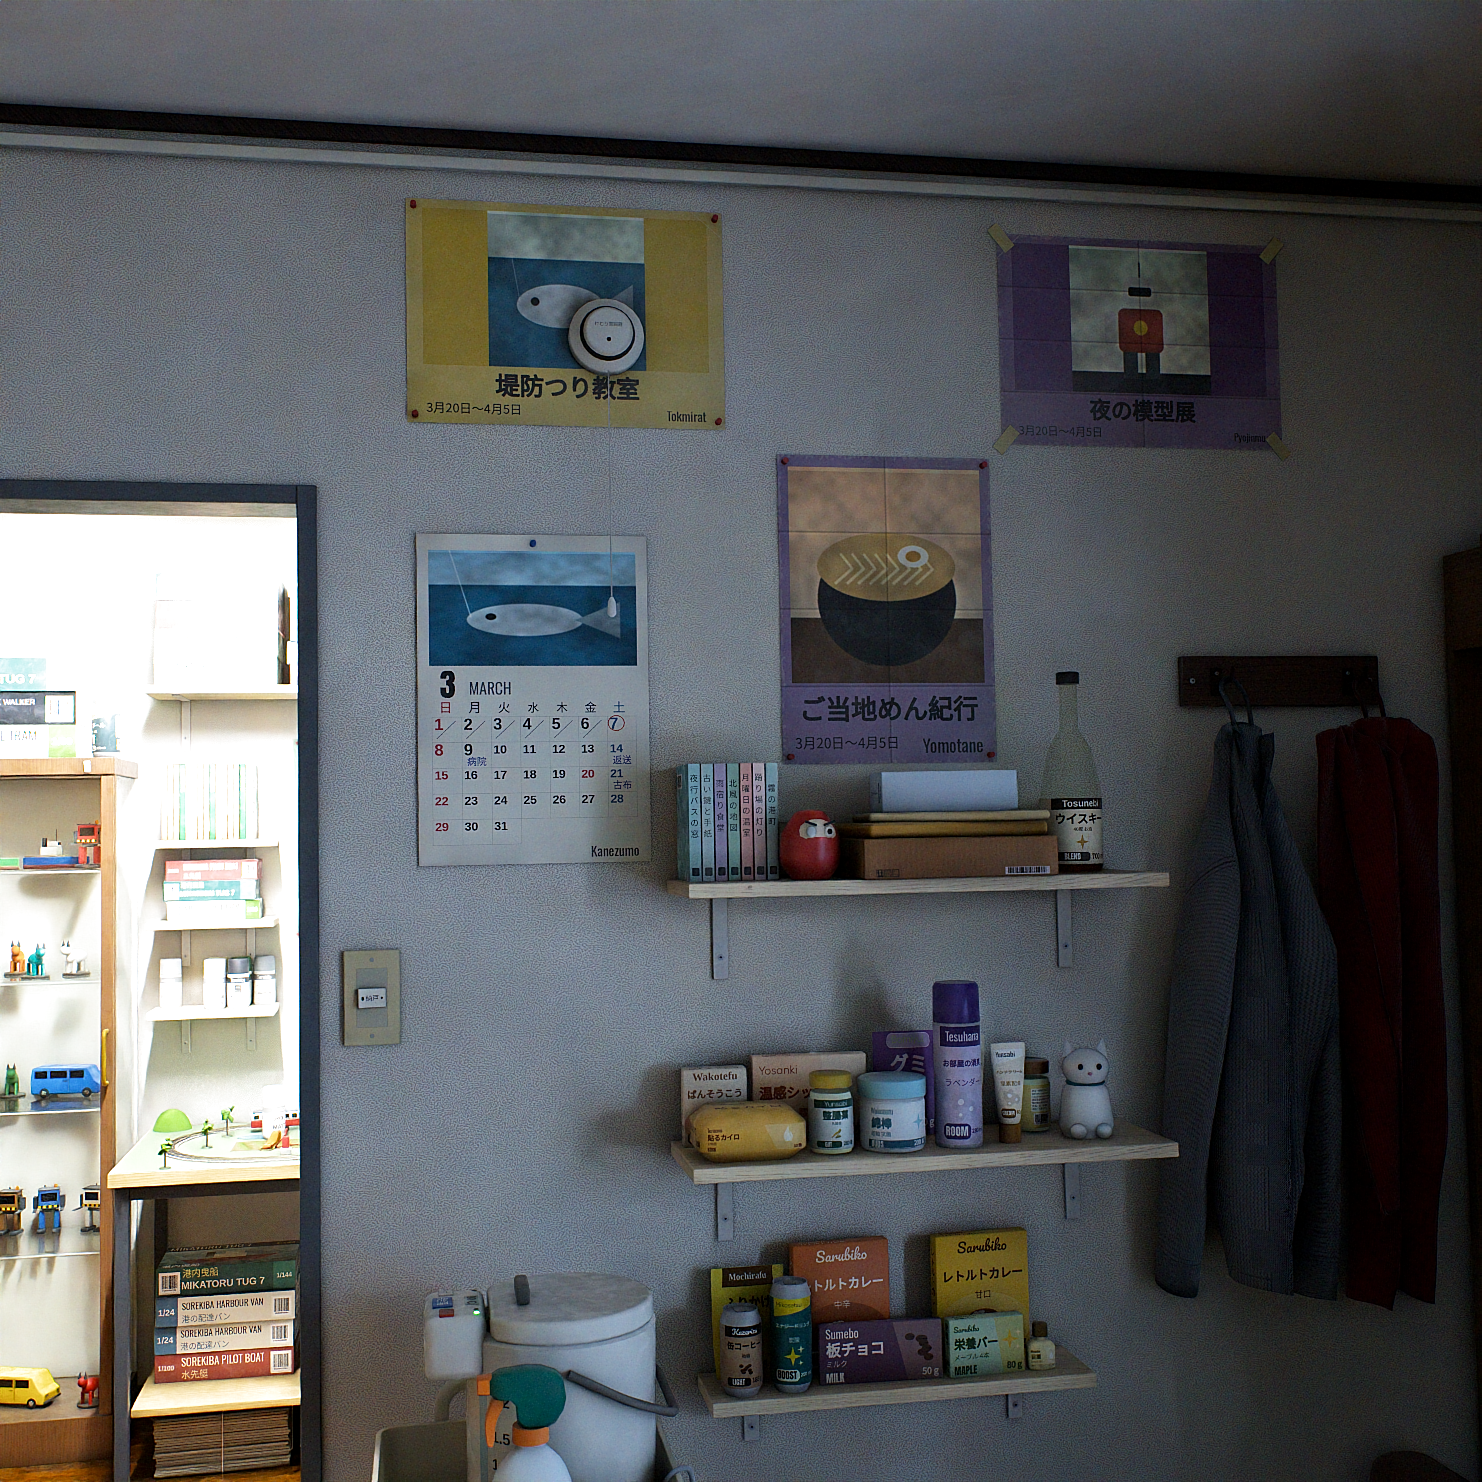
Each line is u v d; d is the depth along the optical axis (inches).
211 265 83.93
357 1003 82.92
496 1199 83.89
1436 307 96.16
